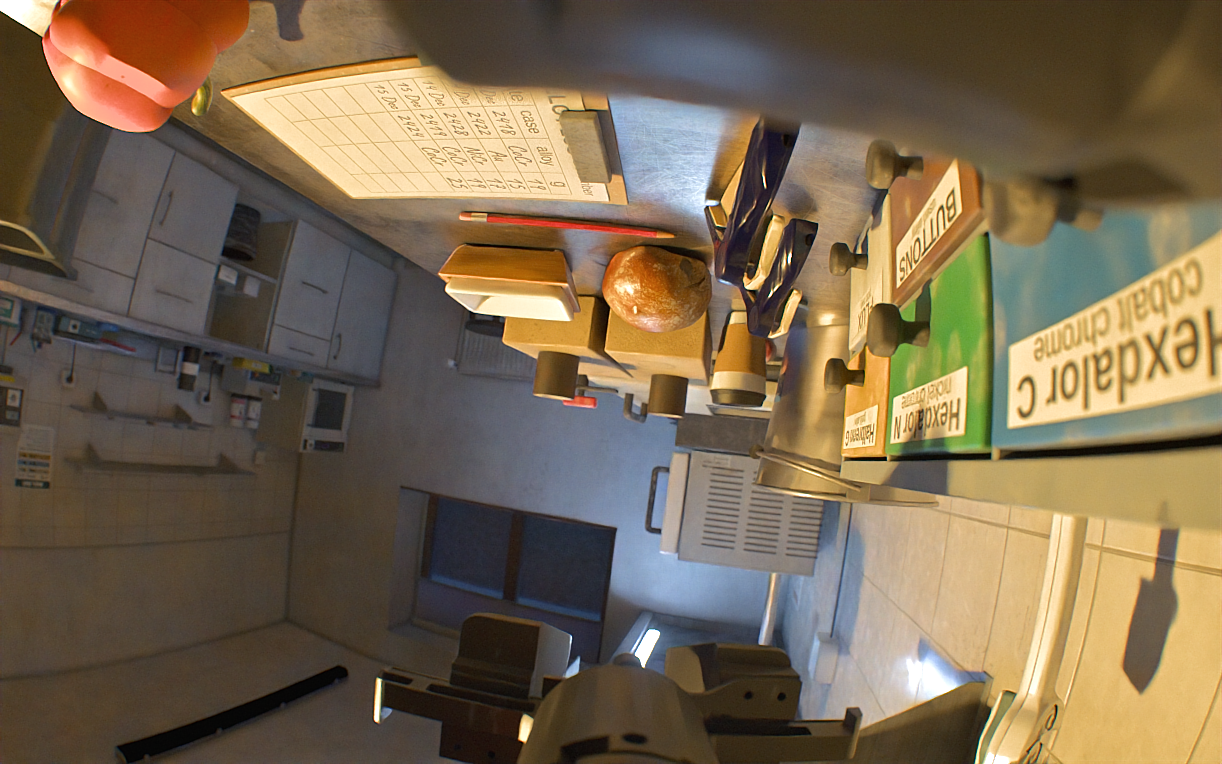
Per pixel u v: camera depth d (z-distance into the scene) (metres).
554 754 0.102
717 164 0.299
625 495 2.846
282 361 2.503
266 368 2.454
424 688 0.160
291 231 2.501
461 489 3.086
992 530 0.565
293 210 2.532
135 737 1.432
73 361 1.754
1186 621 0.197
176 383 2.427
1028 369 0.109
